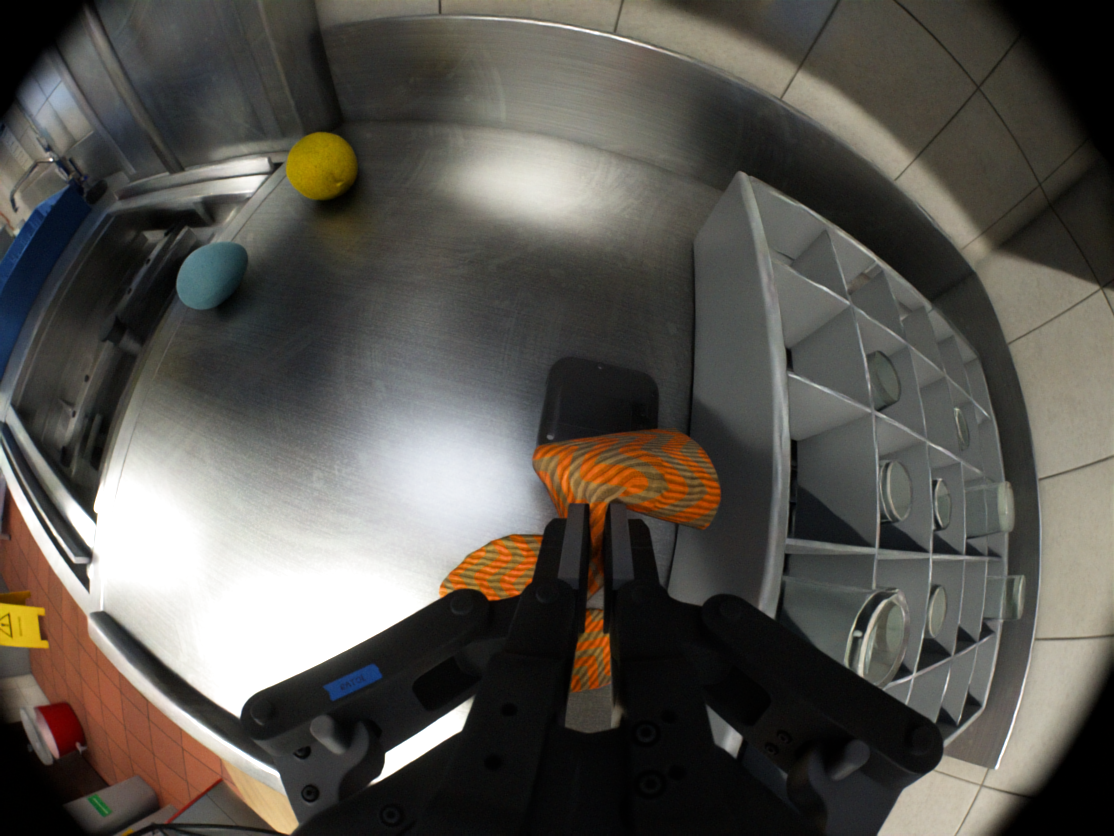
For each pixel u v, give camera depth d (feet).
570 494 0.396
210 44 0.426
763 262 0.611
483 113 1.091
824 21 0.404
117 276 1.133
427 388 0.779
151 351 0.695
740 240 0.706
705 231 0.938
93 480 0.849
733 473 0.587
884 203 0.864
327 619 0.594
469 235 0.934
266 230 0.877
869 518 0.509
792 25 0.478
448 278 0.878
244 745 0.396
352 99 1.007
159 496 0.586
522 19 0.693
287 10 0.477
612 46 0.745
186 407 0.672
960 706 0.347
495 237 0.941
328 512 0.666
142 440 0.615
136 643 0.428
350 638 0.590
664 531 0.745
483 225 0.952
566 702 0.199
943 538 0.593
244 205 0.962
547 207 1.007
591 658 0.627
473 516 0.708
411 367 0.790
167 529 0.567
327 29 0.657
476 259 0.908
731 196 0.771
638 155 1.160
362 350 0.788
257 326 0.771
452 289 0.868
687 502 0.356
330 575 0.626
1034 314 0.483
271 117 0.847
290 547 0.628
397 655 0.176
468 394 0.787
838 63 0.516
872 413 0.562
